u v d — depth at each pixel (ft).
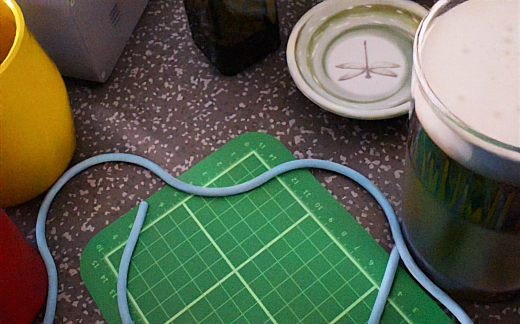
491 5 0.857
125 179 1.272
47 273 1.173
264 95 1.353
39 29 1.317
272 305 1.074
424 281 1.051
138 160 1.278
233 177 1.232
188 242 1.163
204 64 1.427
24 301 1.072
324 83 1.311
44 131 1.170
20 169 1.167
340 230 1.139
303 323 1.050
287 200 1.188
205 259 1.139
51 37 1.326
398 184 1.189
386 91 1.284
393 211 1.136
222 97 1.364
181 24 1.511
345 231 1.136
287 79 1.371
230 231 1.165
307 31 1.367
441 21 0.851
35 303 1.104
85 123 1.370
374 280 1.077
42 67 1.162
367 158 1.230
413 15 1.352
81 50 1.327
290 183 1.208
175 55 1.454
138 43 1.492
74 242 1.203
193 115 1.346
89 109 1.392
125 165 1.292
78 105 1.403
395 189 1.183
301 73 1.297
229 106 1.348
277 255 1.126
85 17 1.299
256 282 1.101
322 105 1.229
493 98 0.769
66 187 1.279
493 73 0.793
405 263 1.071
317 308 1.061
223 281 1.110
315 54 1.358
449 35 0.835
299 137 1.279
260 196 1.200
